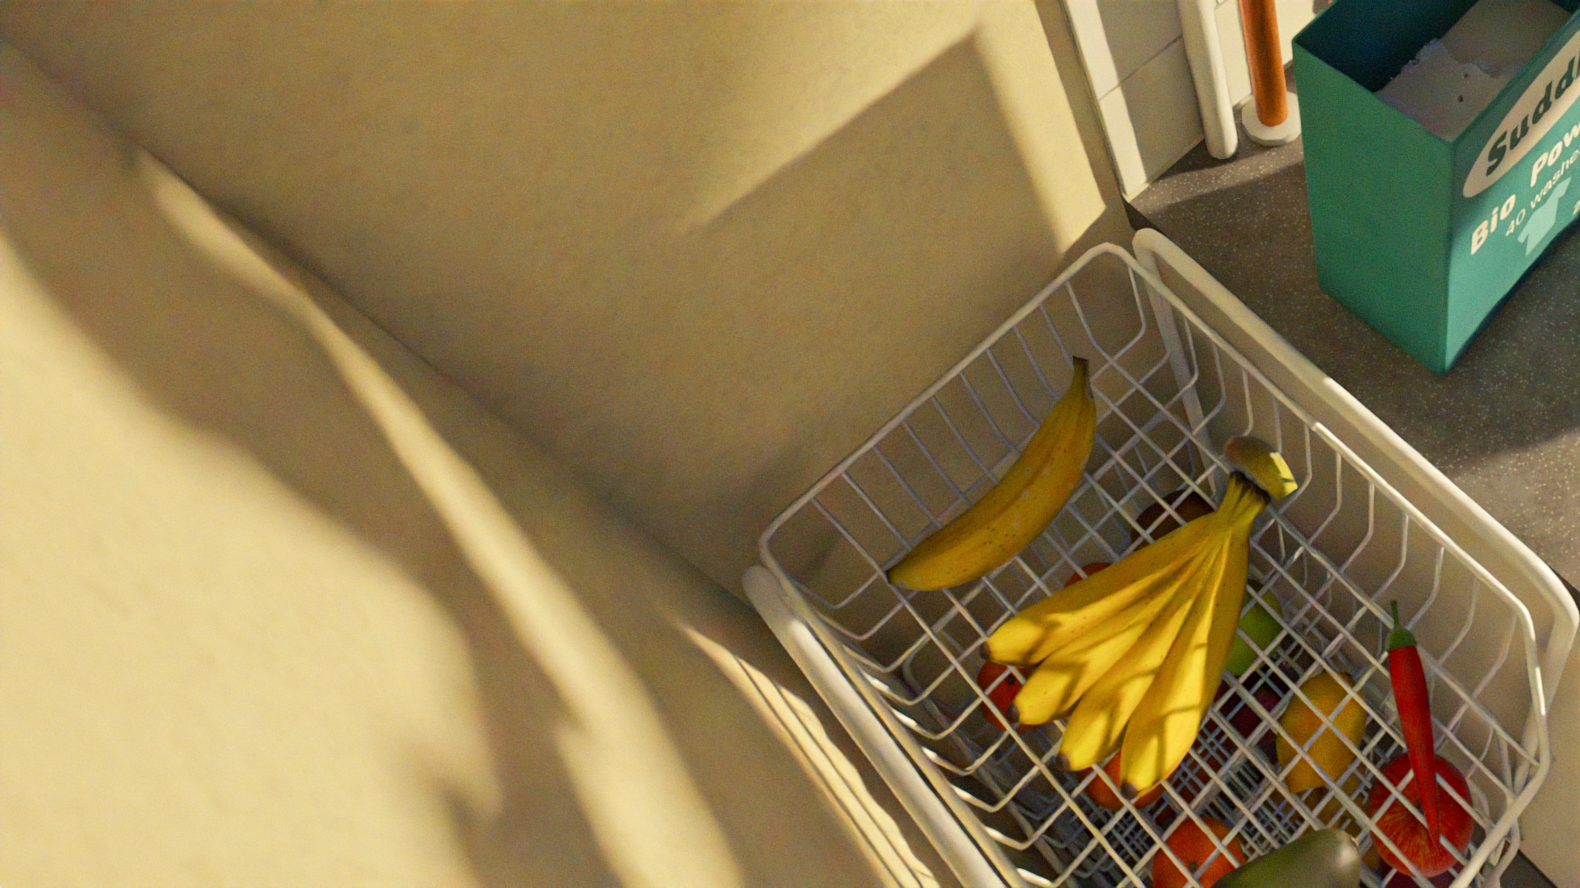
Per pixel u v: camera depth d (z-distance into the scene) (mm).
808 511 782
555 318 567
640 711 423
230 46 415
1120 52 761
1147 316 974
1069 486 780
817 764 610
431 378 516
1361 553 991
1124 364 987
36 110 351
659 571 627
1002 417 894
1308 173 706
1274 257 823
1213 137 851
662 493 677
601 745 365
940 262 751
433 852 240
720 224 609
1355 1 654
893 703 996
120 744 186
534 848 278
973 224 755
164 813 183
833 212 662
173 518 249
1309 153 688
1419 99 722
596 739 366
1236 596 733
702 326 635
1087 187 823
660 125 555
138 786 182
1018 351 865
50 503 216
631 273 585
